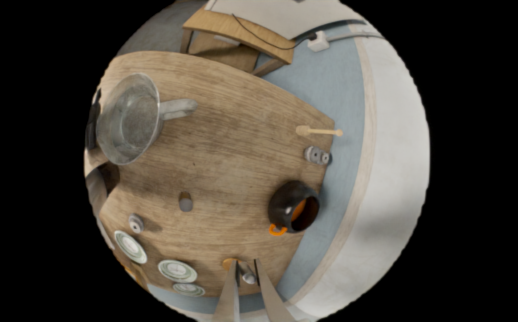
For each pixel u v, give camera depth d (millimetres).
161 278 203
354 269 205
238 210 284
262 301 313
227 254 286
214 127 243
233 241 288
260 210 307
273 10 366
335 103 395
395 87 192
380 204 225
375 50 218
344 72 362
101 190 81
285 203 274
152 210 205
